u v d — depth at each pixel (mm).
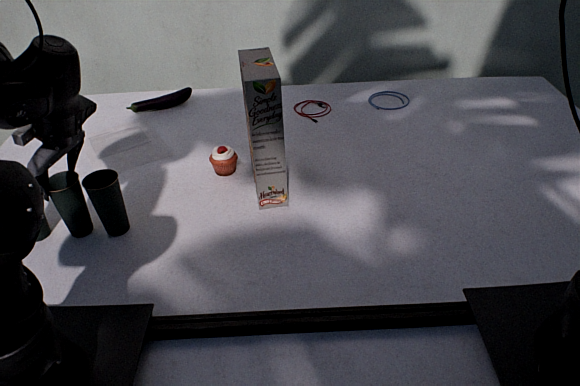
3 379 530
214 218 1004
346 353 719
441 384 670
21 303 524
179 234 964
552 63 1762
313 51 1714
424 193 1056
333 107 1442
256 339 745
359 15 1636
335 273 858
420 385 671
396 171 1134
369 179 1109
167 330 732
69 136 786
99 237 964
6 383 535
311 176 1128
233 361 713
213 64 1735
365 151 1217
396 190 1069
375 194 1058
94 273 878
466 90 1514
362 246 916
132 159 1218
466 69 1776
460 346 722
